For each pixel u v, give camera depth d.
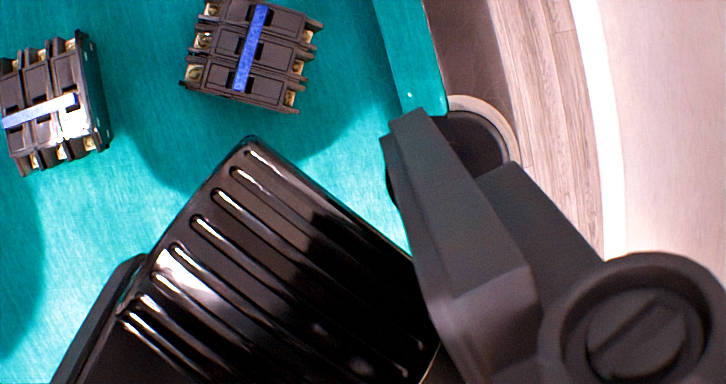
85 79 0.272
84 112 0.272
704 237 1.145
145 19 0.329
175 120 0.355
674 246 1.287
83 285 0.351
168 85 0.348
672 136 1.172
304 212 0.051
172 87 0.349
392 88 0.414
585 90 1.450
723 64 0.897
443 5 0.372
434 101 0.386
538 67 1.360
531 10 1.312
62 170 0.328
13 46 0.290
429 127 0.052
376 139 0.419
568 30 1.378
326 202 0.055
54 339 0.348
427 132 0.051
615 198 1.502
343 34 0.388
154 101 0.346
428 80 0.380
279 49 0.311
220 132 0.370
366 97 0.407
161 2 0.330
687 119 1.092
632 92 1.274
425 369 0.050
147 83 0.341
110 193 0.347
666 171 1.241
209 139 0.368
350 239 0.054
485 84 0.401
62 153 0.293
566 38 1.380
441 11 0.372
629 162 1.395
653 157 1.279
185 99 0.355
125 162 0.347
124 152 0.345
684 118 1.103
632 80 1.255
